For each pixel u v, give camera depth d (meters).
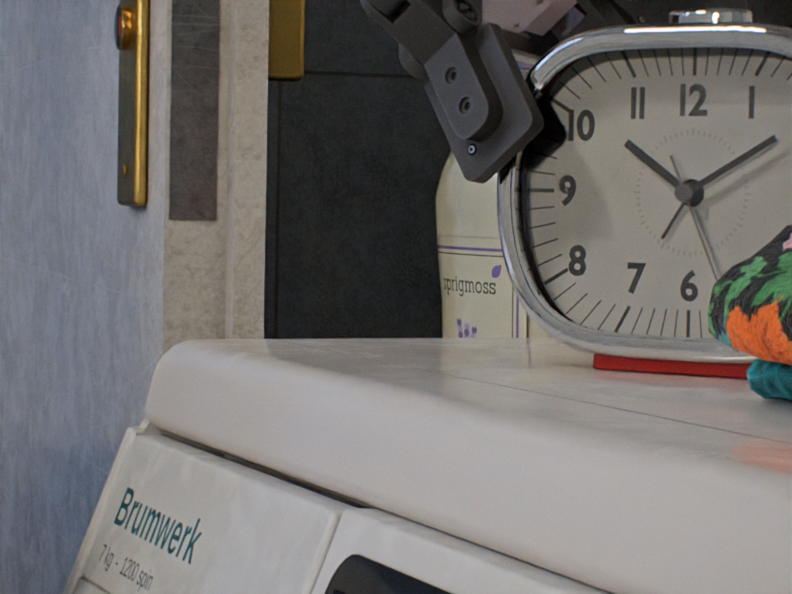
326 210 1.918
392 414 0.616
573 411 0.573
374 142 1.930
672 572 0.460
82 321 1.151
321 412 0.660
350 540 0.603
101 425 1.101
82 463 1.150
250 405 0.716
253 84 0.963
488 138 0.718
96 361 1.114
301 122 1.906
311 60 1.906
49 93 1.251
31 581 1.304
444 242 0.976
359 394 0.646
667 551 0.464
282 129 1.900
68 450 1.189
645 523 0.475
